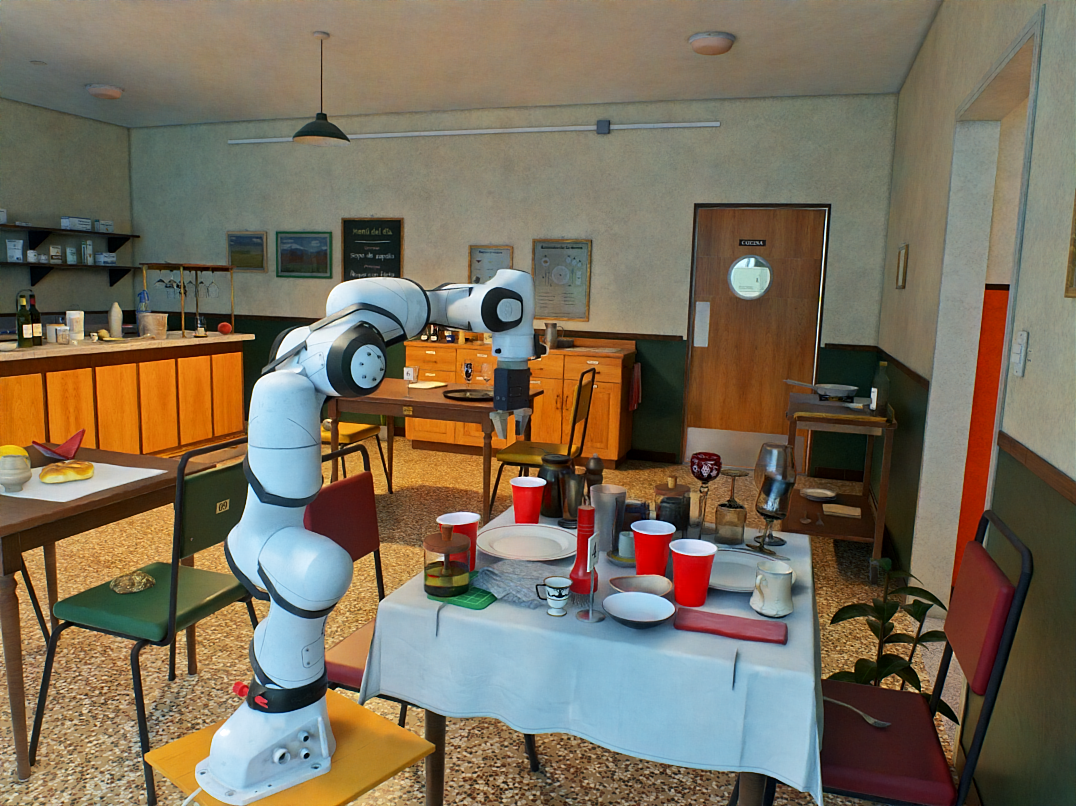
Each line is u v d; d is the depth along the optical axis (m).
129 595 2.227
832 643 3.123
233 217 7.356
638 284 6.222
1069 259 1.636
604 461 6.045
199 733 1.335
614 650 1.402
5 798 2.017
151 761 1.255
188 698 2.558
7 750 2.226
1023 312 2.016
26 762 2.089
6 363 4.213
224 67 5.351
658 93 5.753
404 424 7.052
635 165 6.109
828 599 3.579
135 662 2.030
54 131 6.848
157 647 2.904
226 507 2.179
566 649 1.432
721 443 6.226
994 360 3.366
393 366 7.013
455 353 6.264
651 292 6.197
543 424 6.104
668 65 5.020
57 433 4.537
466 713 1.491
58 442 4.548
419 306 1.346
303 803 1.165
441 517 1.742
